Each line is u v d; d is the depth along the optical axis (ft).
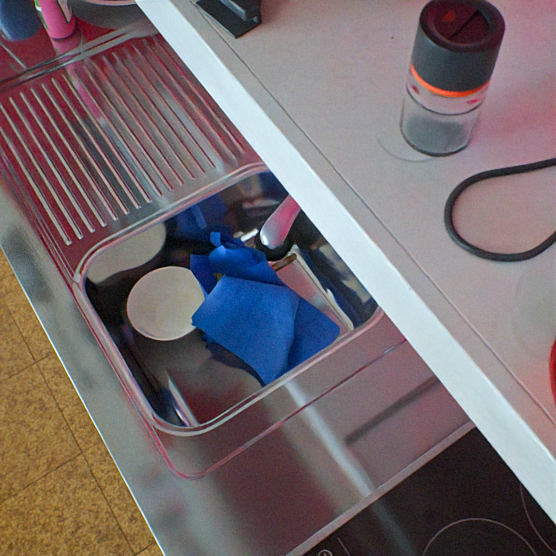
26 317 5.983
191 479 2.451
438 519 2.384
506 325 1.453
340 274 3.265
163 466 2.472
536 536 2.361
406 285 1.503
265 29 1.885
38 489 5.269
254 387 3.171
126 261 3.119
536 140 1.705
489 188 1.630
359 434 2.540
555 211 1.600
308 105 1.750
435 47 1.370
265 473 2.465
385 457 2.500
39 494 5.251
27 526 5.136
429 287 1.496
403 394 2.619
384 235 1.560
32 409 5.579
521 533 2.365
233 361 3.232
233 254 3.104
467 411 1.582
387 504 2.406
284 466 2.479
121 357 2.704
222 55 1.833
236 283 3.011
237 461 2.485
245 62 1.822
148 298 3.281
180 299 3.324
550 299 1.482
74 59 3.496
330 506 2.413
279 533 2.366
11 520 5.155
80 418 5.549
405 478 2.454
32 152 3.208
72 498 5.240
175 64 3.493
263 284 3.070
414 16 1.919
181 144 3.239
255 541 2.352
